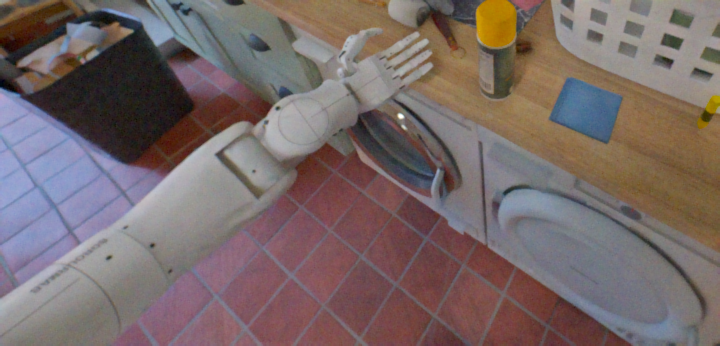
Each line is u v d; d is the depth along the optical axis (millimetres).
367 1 885
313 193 1436
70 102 1281
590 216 742
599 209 766
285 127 451
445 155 981
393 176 1226
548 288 1202
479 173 963
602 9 624
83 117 1327
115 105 1412
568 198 811
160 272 323
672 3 544
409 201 1413
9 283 1212
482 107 667
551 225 821
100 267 298
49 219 1362
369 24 837
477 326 1130
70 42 1398
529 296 1186
